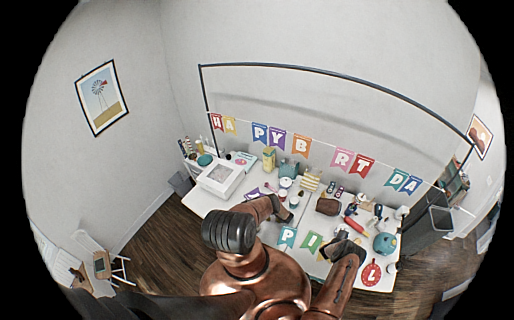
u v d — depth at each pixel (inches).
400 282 33.26
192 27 34.64
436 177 24.09
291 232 36.96
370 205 40.60
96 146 34.22
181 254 54.34
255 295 12.50
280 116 43.19
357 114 31.20
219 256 13.62
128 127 46.79
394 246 25.81
